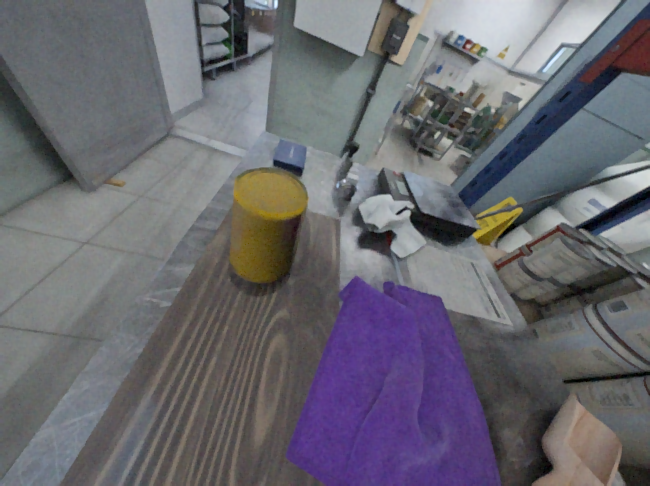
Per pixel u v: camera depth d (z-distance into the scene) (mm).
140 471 151
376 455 190
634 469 398
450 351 296
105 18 1054
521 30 4359
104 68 1103
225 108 2456
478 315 362
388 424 198
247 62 4108
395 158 3140
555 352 455
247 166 439
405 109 5138
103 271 954
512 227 2227
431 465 203
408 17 1143
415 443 192
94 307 858
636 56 363
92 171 1159
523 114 1444
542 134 495
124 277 964
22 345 727
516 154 534
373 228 434
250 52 4130
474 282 420
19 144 973
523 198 1943
